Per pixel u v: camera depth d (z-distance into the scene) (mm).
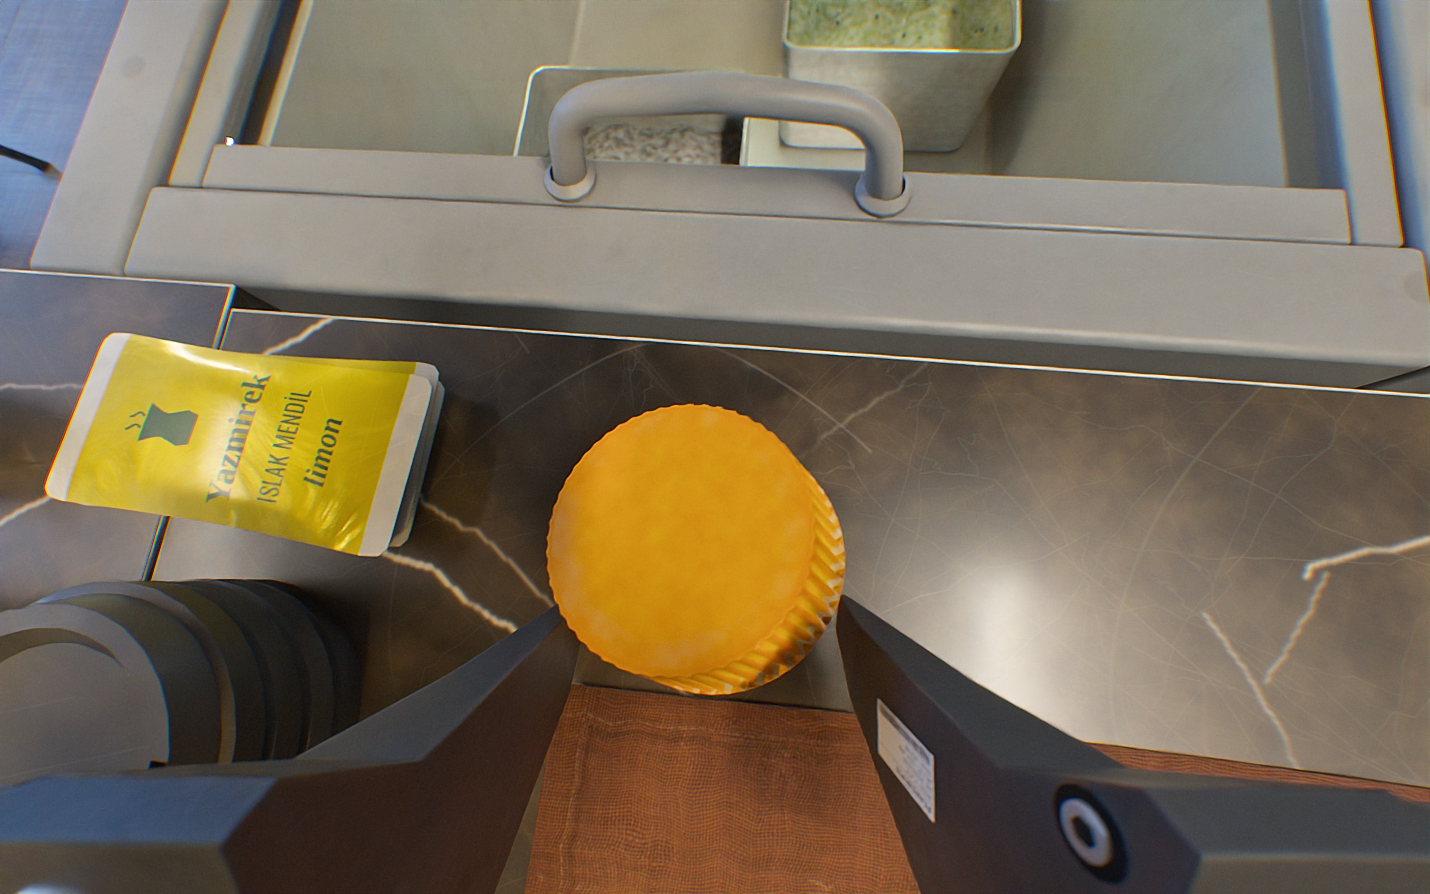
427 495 161
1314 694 134
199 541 164
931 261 185
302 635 140
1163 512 145
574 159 189
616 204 204
